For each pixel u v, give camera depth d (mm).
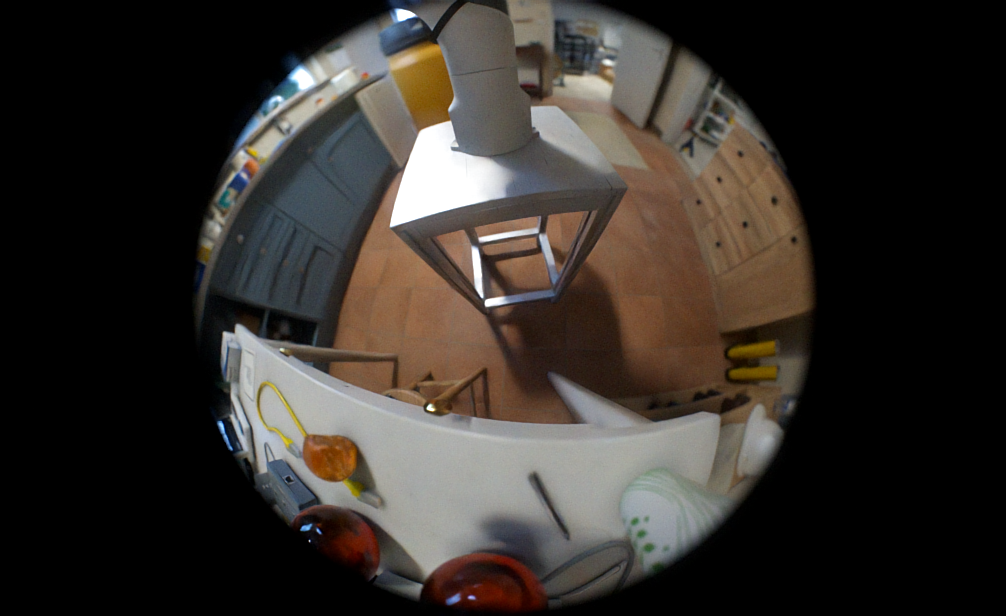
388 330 945
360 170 974
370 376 874
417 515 83
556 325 861
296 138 418
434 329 919
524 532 75
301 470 92
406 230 267
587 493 82
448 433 105
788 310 248
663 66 564
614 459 88
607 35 2772
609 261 929
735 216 530
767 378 331
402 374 863
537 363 819
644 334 794
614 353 789
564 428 190
